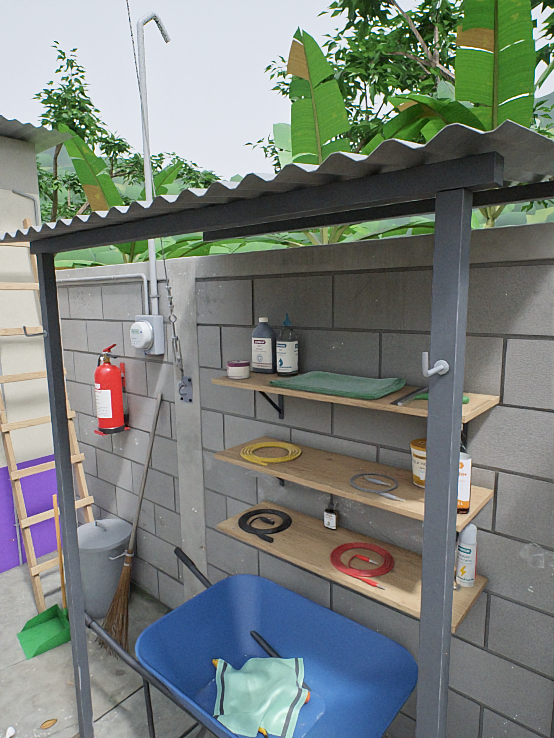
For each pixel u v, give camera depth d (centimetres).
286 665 181.5
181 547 262.2
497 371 143.4
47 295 151.1
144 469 250.9
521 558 146.0
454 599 142.7
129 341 268.8
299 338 190.5
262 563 221.3
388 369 166.7
